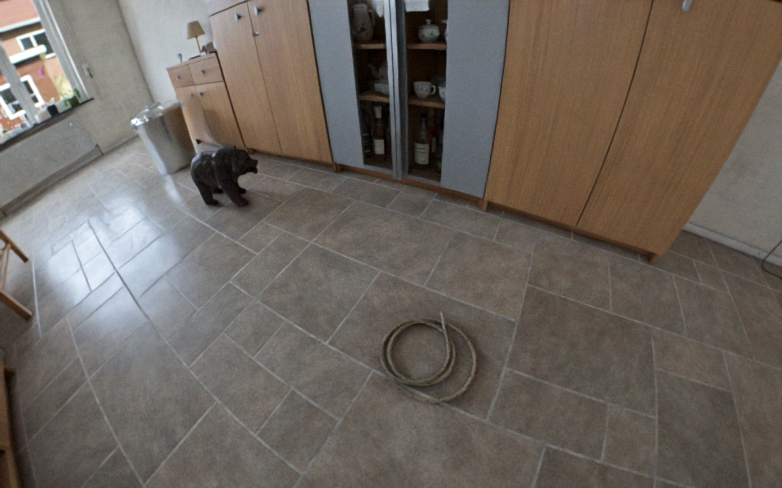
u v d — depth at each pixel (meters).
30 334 0.736
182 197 1.504
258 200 1.389
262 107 1.472
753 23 0.304
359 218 1.215
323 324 0.830
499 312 0.817
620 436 0.478
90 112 2.391
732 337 0.572
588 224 0.943
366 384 0.681
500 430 0.557
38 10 1.475
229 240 1.160
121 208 1.499
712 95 0.462
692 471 0.356
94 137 2.541
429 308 0.853
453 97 0.945
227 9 1.136
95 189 1.837
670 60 0.488
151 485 0.438
